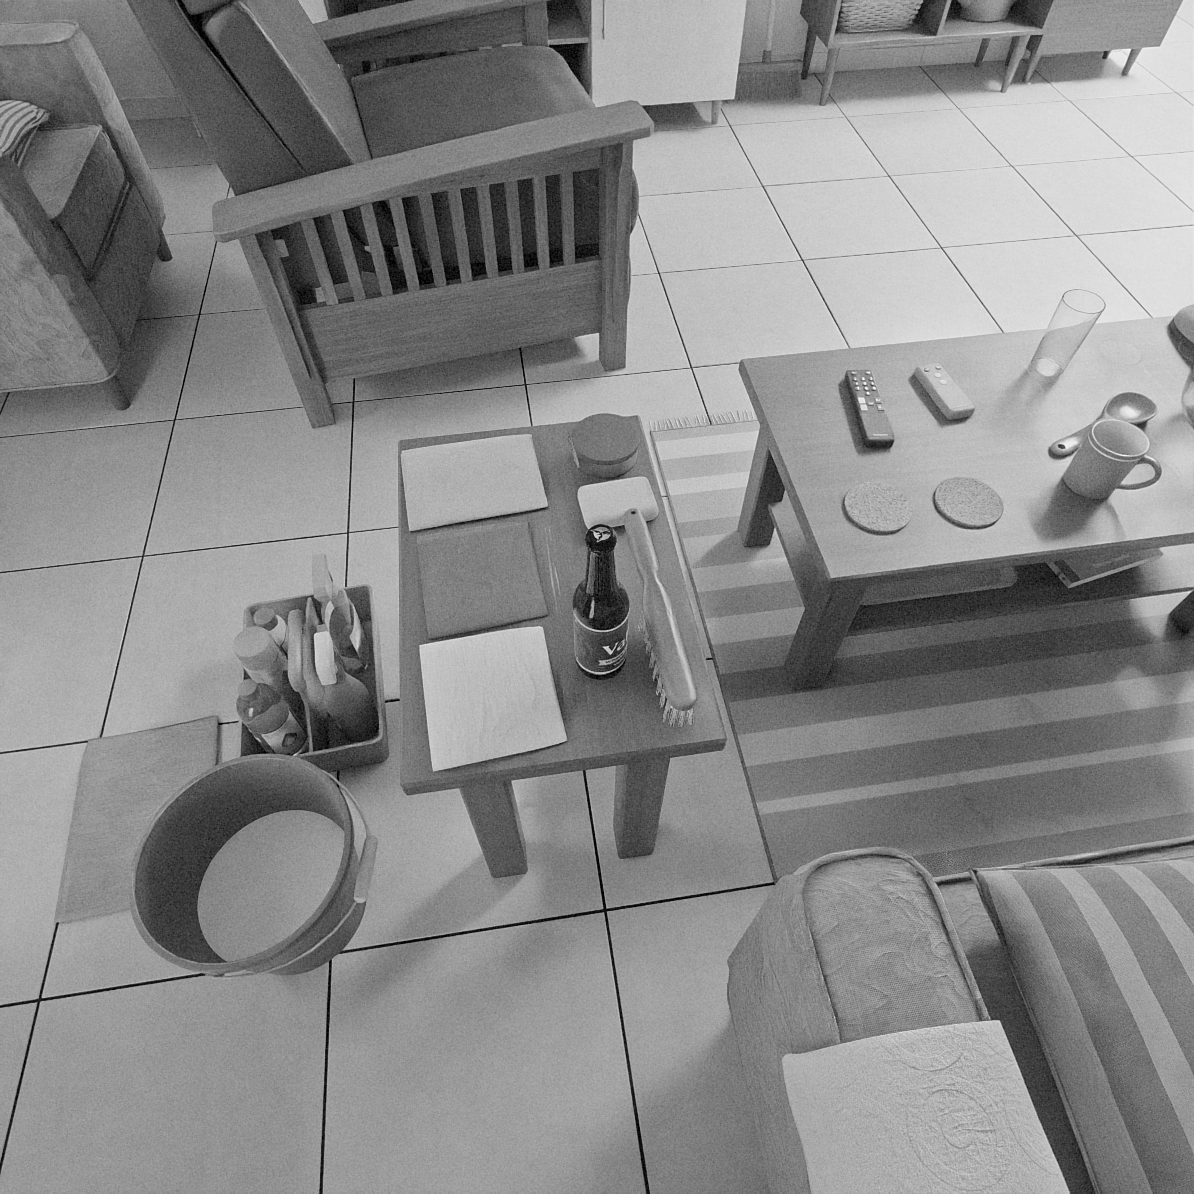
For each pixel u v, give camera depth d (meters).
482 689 0.901
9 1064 1.142
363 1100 1.115
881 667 1.517
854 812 1.350
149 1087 1.125
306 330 1.741
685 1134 1.091
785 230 2.431
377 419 1.936
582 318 1.923
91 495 1.792
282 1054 1.148
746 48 2.985
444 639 0.948
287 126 1.460
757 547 1.690
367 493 1.793
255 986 1.201
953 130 2.806
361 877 1.079
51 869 1.304
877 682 1.498
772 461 1.480
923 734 1.435
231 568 1.669
